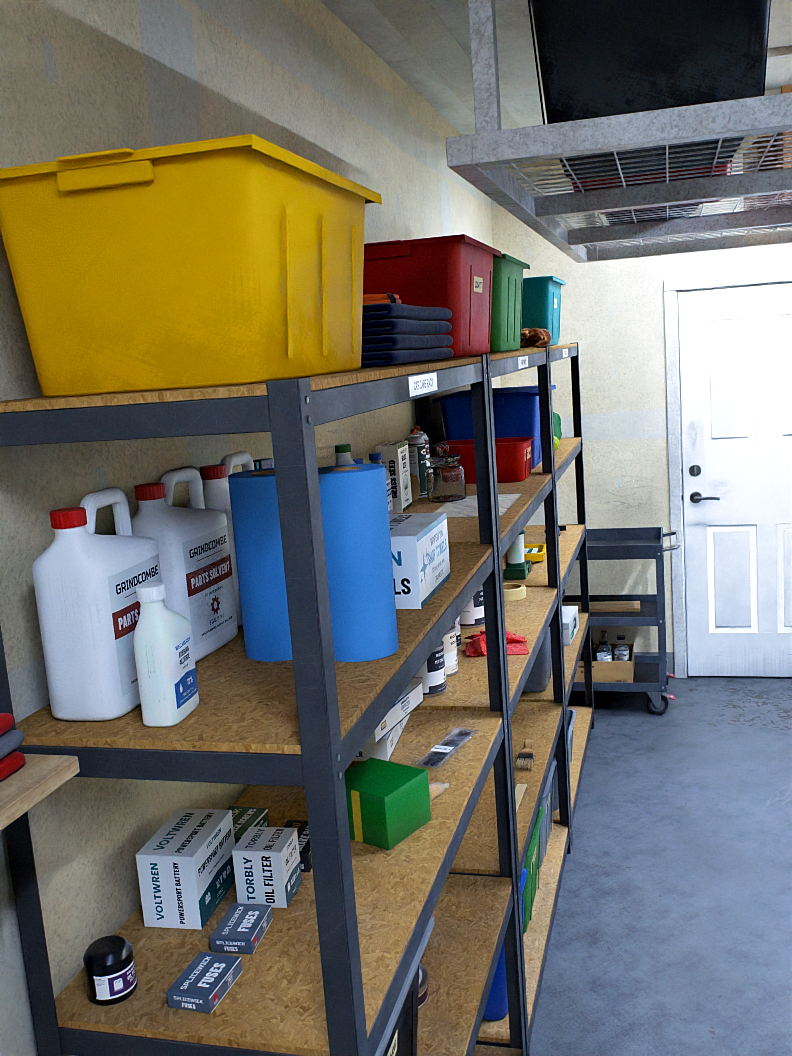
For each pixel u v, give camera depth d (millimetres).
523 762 3126
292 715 1300
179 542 1513
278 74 2393
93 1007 1388
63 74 1532
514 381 5395
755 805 3943
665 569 5373
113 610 1314
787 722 4736
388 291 2360
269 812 1946
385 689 1420
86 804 1540
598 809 4008
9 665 1371
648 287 5136
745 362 5087
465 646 2925
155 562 1429
